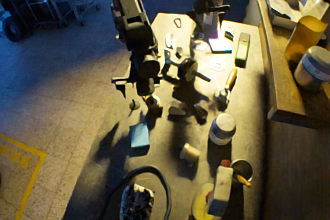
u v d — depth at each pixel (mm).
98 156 604
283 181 412
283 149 456
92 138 1618
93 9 2902
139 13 446
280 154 468
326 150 272
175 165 575
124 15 447
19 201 1325
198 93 711
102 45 2299
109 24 2564
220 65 783
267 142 586
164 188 540
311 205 271
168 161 583
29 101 1906
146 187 545
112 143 626
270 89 644
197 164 572
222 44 834
